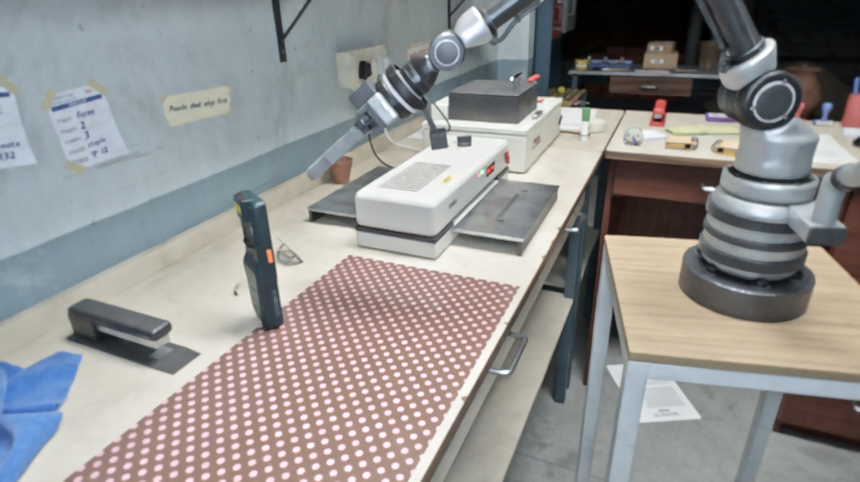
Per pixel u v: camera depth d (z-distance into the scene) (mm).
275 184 1208
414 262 939
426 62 671
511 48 2471
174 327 777
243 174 1112
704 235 810
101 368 696
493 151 1168
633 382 725
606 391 1911
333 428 587
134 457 558
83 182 808
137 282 899
